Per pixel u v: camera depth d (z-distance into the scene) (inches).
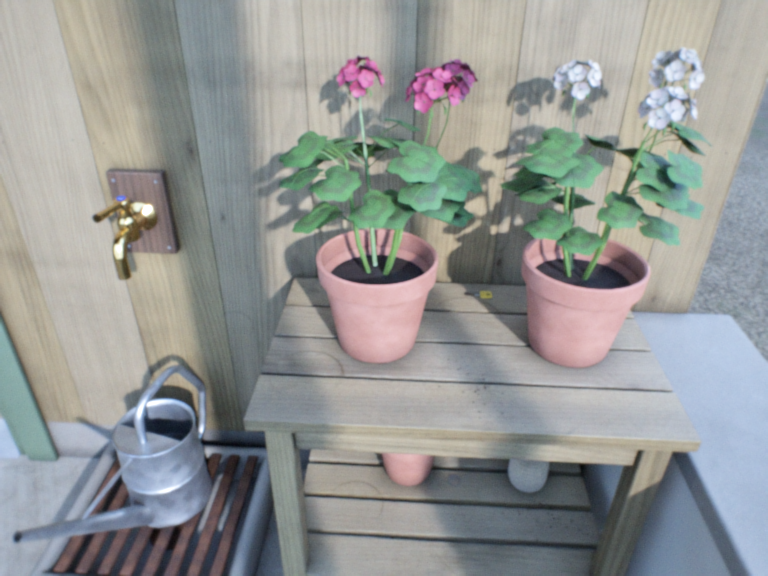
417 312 33.90
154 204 41.22
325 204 33.26
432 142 38.66
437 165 28.11
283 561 38.89
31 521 51.05
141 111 38.65
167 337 48.56
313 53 36.12
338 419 31.17
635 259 34.38
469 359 35.61
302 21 35.21
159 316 47.46
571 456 32.81
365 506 44.32
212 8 35.10
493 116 37.55
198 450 45.92
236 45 36.13
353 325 33.43
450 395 32.85
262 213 42.07
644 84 36.00
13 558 48.07
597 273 35.30
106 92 38.12
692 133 30.42
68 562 43.59
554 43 35.07
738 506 29.52
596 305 31.25
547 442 30.72
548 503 44.72
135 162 40.57
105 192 41.90
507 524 43.10
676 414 31.73
